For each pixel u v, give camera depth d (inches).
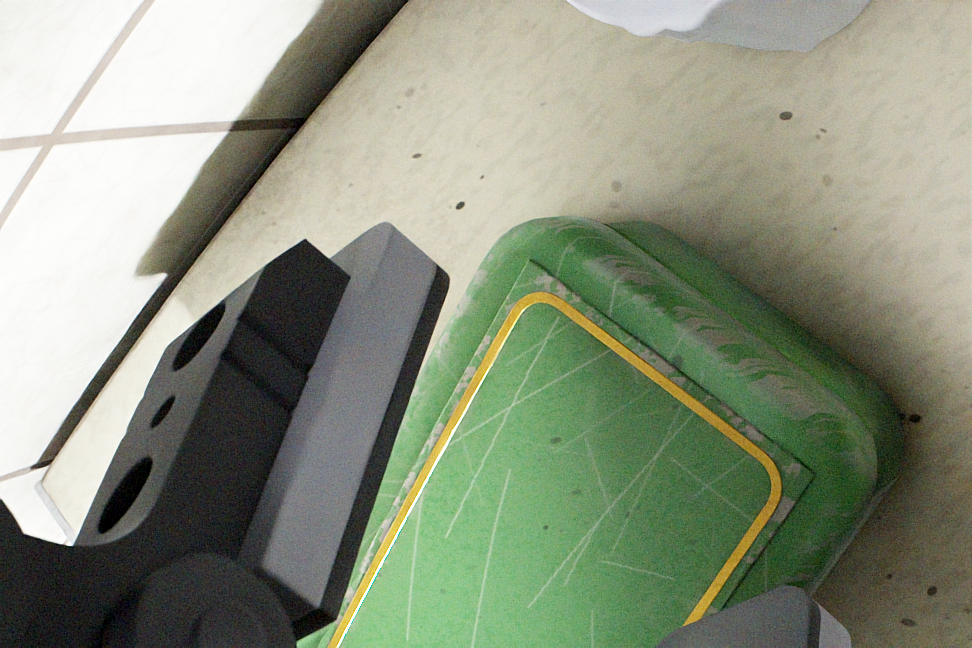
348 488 4.02
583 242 8.60
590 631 9.28
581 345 8.74
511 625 9.46
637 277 8.57
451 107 10.30
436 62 10.23
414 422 9.29
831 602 10.51
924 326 9.72
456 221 10.56
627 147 9.99
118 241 10.47
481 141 10.31
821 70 9.41
